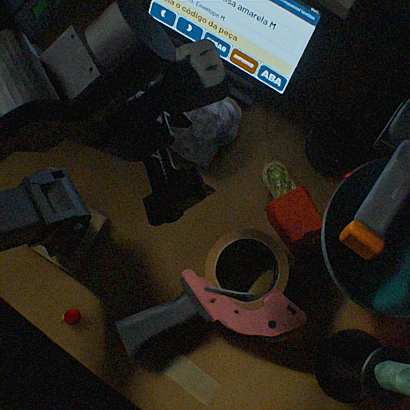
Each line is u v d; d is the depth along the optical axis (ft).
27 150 1.350
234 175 2.636
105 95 1.412
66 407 4.893
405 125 1.757
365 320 2.502
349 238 1.661
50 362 4.971
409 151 1.746
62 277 2.558
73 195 2.176
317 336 2.493
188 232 2.589
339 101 2.698
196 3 2.538
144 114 1.614
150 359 2.485
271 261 2.513
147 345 2.497
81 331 2.511
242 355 2.483
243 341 2.494
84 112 1.437
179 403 2.446
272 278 2.545
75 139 1.541
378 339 2.485
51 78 1.384
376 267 2.532
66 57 1.363
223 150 2.659
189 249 2.575
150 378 2.469
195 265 2.561
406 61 2.735
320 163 2.590
